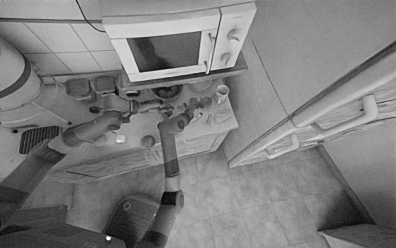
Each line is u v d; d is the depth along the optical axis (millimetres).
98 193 1707
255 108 1039
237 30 610
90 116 1066
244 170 1861
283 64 761
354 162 1711
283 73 768
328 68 586
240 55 838
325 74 598
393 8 448
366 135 1575
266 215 1716
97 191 1713
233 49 694
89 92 1010
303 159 1951
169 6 549
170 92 1112
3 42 759
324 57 593
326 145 1917
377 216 1678
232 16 568
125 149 998
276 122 873
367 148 1592
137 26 524
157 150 1273
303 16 646
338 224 1741
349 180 1797
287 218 1721
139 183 1752
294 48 696
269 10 802
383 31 465
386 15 459
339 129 626
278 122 864
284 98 788
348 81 543
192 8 552
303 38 654
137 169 1695
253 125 1103
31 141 992
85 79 1031
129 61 629
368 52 493
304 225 1713
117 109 678
